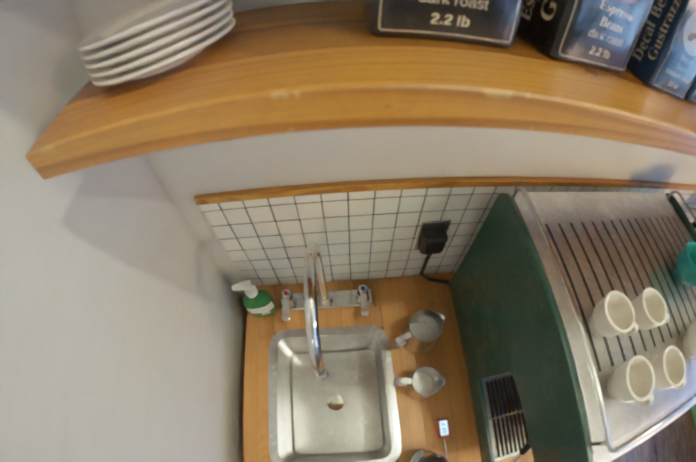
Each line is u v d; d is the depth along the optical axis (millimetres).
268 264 781
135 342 397
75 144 160
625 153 508
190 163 487
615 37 178
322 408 851
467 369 676
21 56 165
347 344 888
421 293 859
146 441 356
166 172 495
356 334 802
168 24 156
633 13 153
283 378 799
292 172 533
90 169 319
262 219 625
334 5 278
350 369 921
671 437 1062
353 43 202
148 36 152
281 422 699
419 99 170
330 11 262
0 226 173
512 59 198
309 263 489
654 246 426
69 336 260
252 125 177
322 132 466
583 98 170
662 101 200
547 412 347
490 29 193
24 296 199
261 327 807
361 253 767
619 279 392
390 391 707
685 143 185
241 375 863
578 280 397
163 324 490
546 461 323
